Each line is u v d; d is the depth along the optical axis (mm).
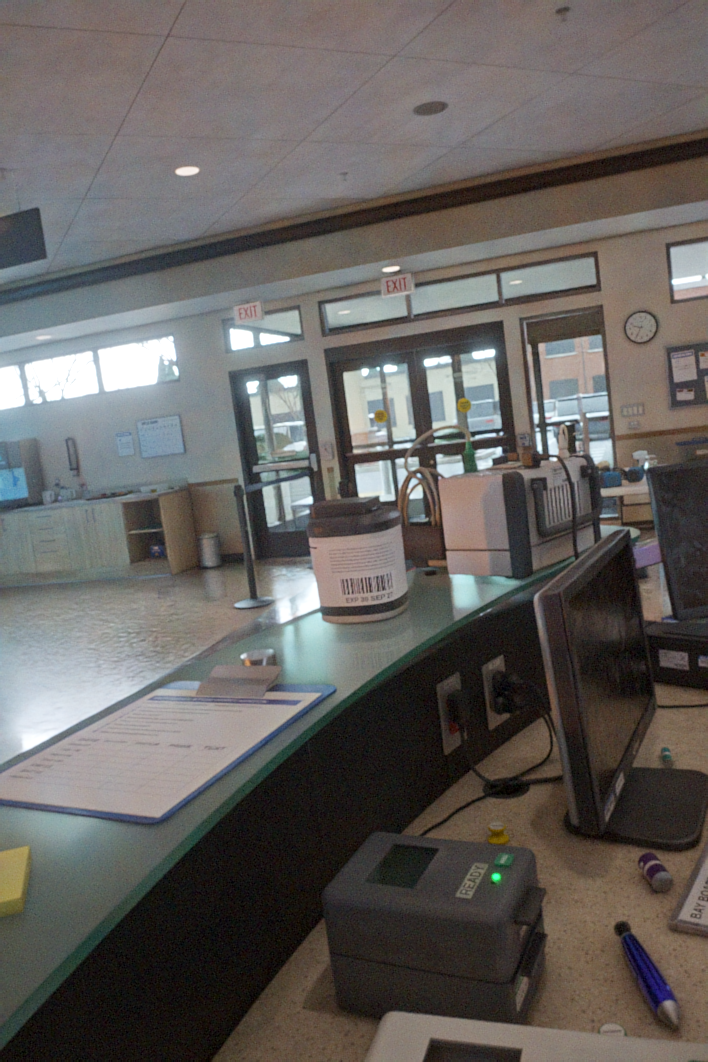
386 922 789
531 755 1398
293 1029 818
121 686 4931
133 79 4407
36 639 6598
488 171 7009
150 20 3814
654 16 4415
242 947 852
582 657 1003
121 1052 670
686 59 5061
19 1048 566
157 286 8269
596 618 1083
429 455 8681
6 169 5461
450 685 1318
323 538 1183
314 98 4992
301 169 6327
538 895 804
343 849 1057
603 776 1023
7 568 9759
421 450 8700
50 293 8644
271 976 898
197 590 7916
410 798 1217
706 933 871
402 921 781
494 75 4977
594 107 5742
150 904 722
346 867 858
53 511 9421
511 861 824
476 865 829
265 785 912
